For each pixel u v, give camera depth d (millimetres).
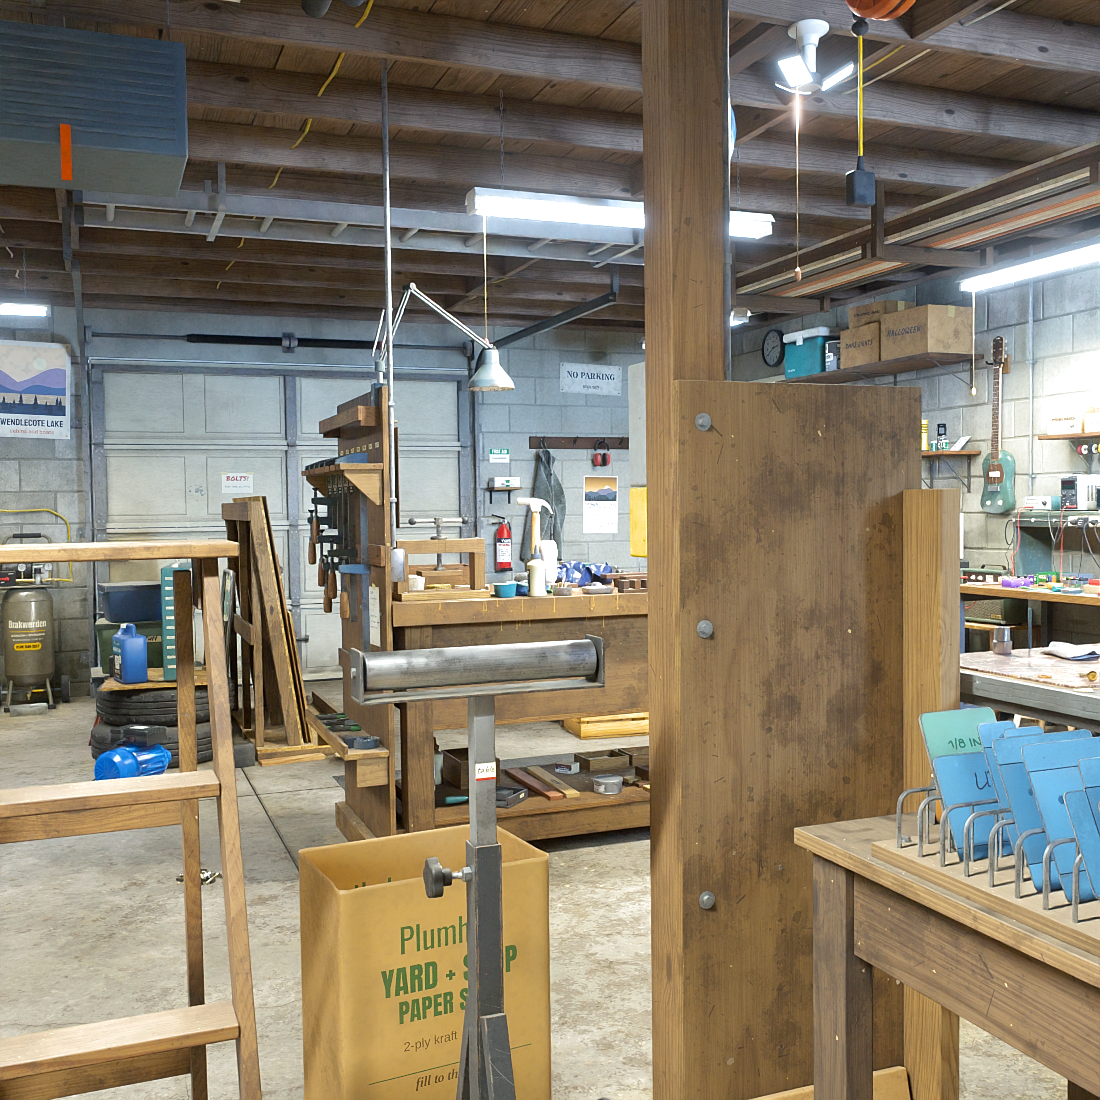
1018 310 6250
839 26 3294
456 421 8284
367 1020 2044
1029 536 6006
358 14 3401
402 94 4072
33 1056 1331
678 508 1673
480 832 1516
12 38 2926
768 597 1731
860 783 1804
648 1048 2529
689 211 1682
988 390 6483
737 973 1734
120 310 7462
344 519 3944
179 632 1602
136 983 2914
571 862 3853
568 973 2940
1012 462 6241
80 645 7443
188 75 3810
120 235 6017
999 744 1132
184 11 3225
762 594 1727
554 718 3942
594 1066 2451
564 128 4298
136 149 3042
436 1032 2105
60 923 3346
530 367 8501
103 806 1415
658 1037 1781
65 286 7046
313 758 5467
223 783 1474
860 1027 1311
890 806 1826
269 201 4613
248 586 5983
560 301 8227
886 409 1797
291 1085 2388
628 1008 2731
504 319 8482
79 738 6073
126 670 5299
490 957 1523
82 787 1445
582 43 3662
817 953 1350
